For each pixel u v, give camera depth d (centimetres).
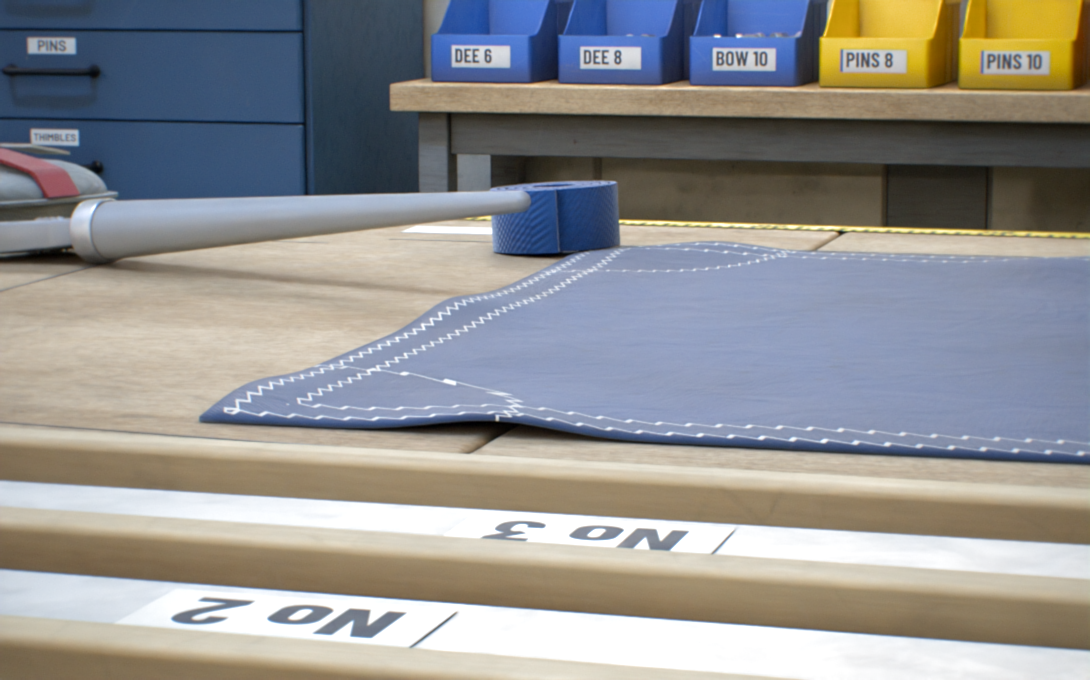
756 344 82.1
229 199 99.1
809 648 40.3
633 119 360.8
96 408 72.0
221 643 38.4
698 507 50.0
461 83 366.3
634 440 66.7
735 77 355.9
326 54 369.3
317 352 81.5
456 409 69.3
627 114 356.0
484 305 88.7
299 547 45.0
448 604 43.0
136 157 372.0
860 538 47.5
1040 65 343.7
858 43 350.4
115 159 373.0
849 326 85.8
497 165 400.3
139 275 99.9
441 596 44.3
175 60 368.0
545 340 82.6
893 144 350.8
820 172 394.2
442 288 96.0
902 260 102.2
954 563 45.6
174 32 367.5
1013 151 346.3
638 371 77.1
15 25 374.5
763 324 86.3
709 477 50.0
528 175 407.7
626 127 361.3
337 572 44.8
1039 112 339.8
